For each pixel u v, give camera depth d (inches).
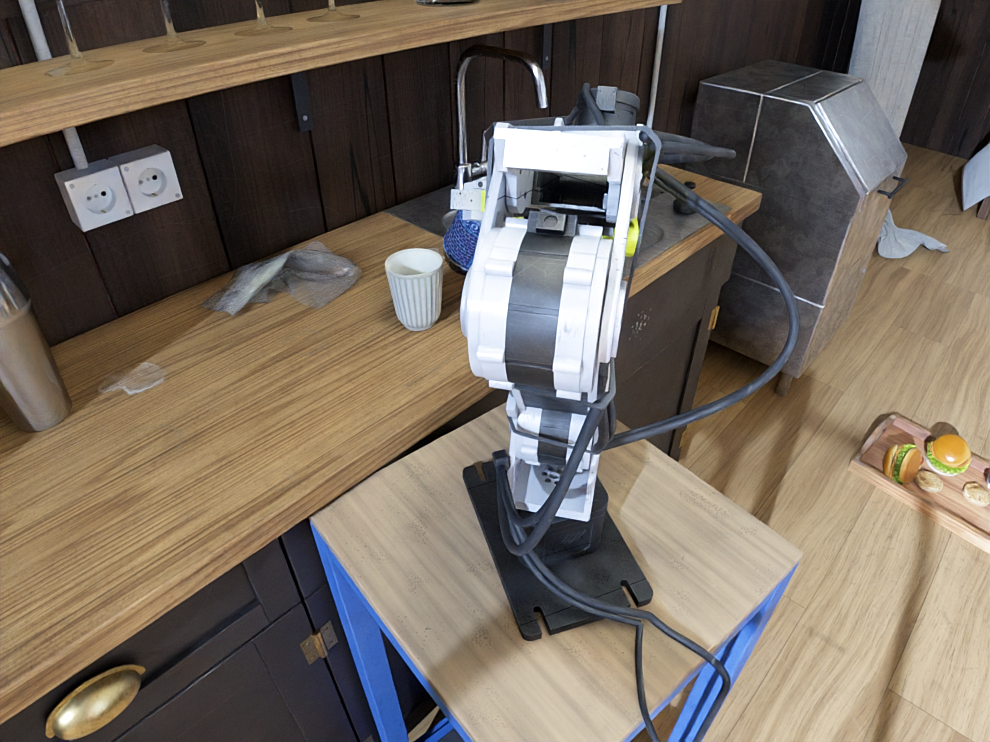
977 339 93.78
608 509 25.76
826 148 63.49
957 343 92.89
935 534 64.49
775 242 72.29
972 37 149.25
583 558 23.40
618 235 12.59
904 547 63.30
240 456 25.66
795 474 71.85
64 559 21.40
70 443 26.13
